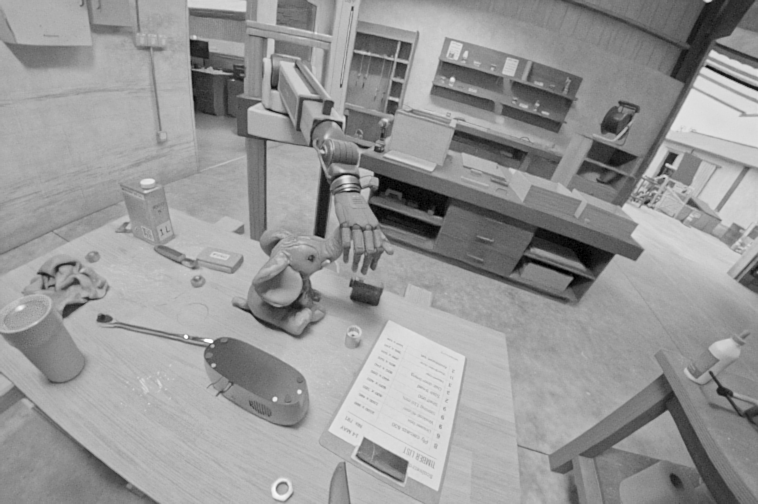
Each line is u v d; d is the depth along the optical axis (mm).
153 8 1652
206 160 2955
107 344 465
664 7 2802
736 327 2443
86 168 1640
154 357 475
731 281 3744
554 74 3502
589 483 845
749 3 2216
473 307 1866
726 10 2441
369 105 4451
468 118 4143
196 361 492
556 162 3458
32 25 1012
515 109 3871
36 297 346
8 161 1184
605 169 2216
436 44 3774
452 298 1900
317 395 497
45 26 1058
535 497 947
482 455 460
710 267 4038
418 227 2430
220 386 430
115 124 1736
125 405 393
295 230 2181
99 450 329
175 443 373
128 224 762
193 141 2474
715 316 2544
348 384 529
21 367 375
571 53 3331
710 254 4807
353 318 674
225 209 2212
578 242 2215
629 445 1176
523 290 2165
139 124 1913
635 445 1178
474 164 2293
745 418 541
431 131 1979
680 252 4242
